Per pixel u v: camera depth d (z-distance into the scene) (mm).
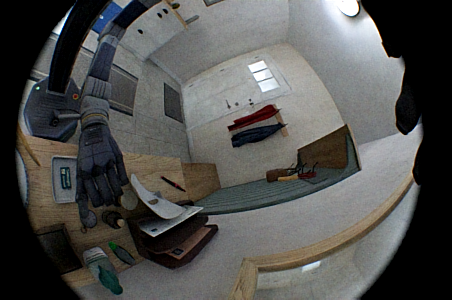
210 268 182
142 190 303
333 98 1252
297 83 1546
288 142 1535
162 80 1822
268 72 1773
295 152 1481
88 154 97
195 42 1535
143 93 1334
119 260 139
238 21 1223
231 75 2027
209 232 333
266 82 1770
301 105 1503
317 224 212
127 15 126
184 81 2431
